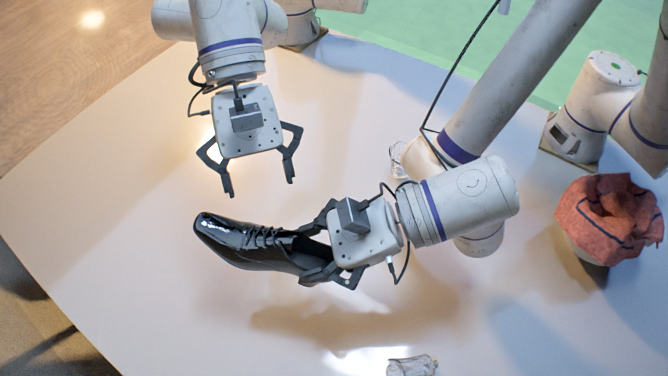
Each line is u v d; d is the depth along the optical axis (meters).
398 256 0.877
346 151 1.076
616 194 0.810
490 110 0.616
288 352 0.745
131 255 0.876
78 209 0.958
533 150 1.079
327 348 0.750
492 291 0.817
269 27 0.639
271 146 0.586
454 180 0.547
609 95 0.856
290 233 0.645
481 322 0.774
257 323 0.782
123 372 0.706
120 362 0.719
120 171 1.040
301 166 1.044
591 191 0.812
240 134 0.574
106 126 1.158
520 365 0.712
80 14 1.579
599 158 1.031
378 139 1.104
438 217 0.541
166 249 0.888
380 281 0.839
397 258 0.874
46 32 1.483
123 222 0.934
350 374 0.717
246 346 0.751
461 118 0.653
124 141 1.114
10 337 1.223
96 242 0.897
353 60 1.346
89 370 1.300
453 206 0.535
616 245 0.697
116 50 1.642
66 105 1.482
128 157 1.073
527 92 0.591
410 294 0.819
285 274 0.852
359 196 0.982
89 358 1.355
